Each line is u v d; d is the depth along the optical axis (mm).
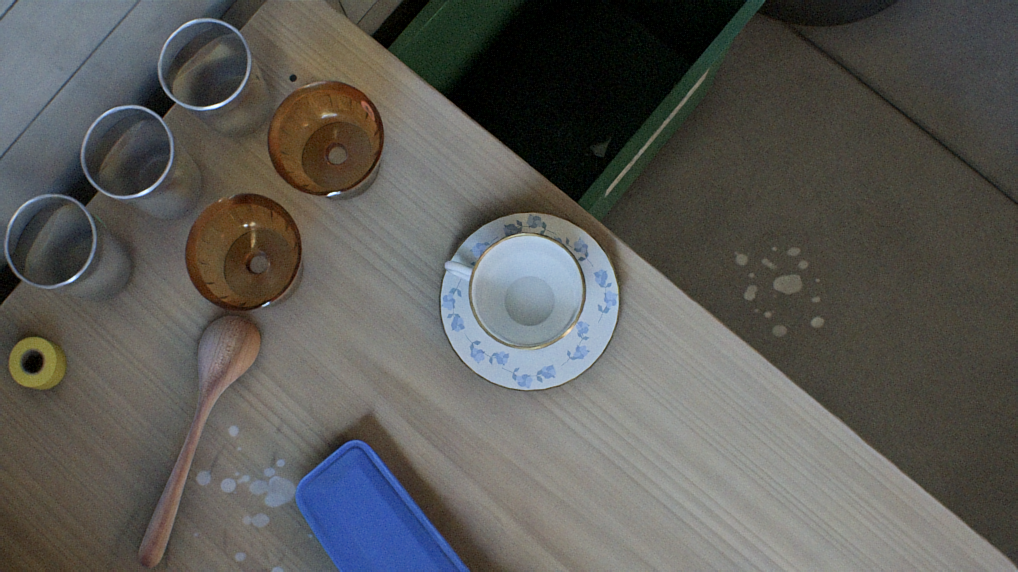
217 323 1121
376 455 1085
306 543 1105
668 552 1088
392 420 1117
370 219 1146
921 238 1882
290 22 1178
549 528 1096
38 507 1121
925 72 1920
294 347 1131
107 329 1142
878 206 1893
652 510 1094
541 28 1930
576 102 1934
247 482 1115
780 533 1086
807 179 1904
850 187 1899
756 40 1941
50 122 1118
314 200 1151
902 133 1908
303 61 1172
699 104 1930
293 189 1154
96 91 1148
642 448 1103
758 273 1886
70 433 1130
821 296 1876
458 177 1148
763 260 1887
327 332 1132
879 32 1933
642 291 1124
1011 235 1876
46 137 1129
